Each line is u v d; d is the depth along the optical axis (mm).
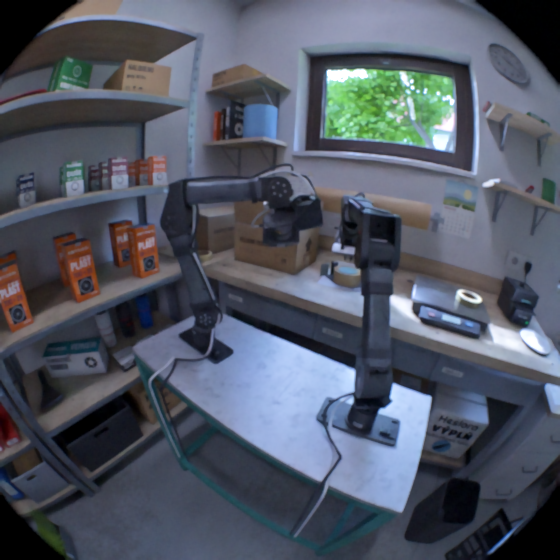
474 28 438
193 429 1237
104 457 798
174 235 543
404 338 690
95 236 997
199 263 586
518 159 706
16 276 479
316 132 1342
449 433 818
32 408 600
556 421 391
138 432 976
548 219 693
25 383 694
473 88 743
